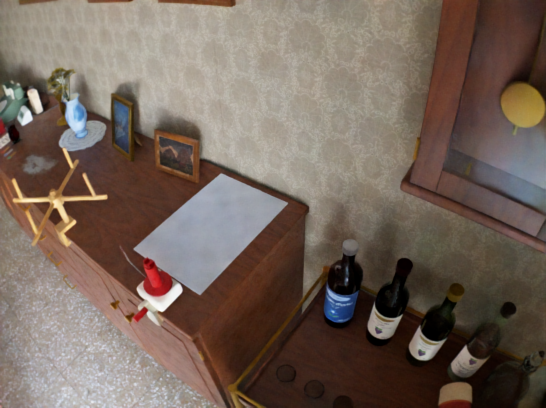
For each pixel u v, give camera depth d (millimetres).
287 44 789
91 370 1518
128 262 912
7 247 2038
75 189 1116
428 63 642
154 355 1351
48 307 1747
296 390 860
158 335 1017
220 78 963
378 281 1096
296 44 777
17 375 1433
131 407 1409
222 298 844
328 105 833
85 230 988
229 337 968
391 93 727
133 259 919
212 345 901
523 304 825
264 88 904
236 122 1032
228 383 1092
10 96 1518
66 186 1128
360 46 699
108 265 903
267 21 777
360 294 1052
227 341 967
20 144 1340
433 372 876
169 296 798
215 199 1072
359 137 839
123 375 1519
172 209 1047
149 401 1439
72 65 1374
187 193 1093
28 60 1641
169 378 1528
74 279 1496
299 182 1036
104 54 1193
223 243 958
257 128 1001
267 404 833
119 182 1135
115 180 1143
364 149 851
